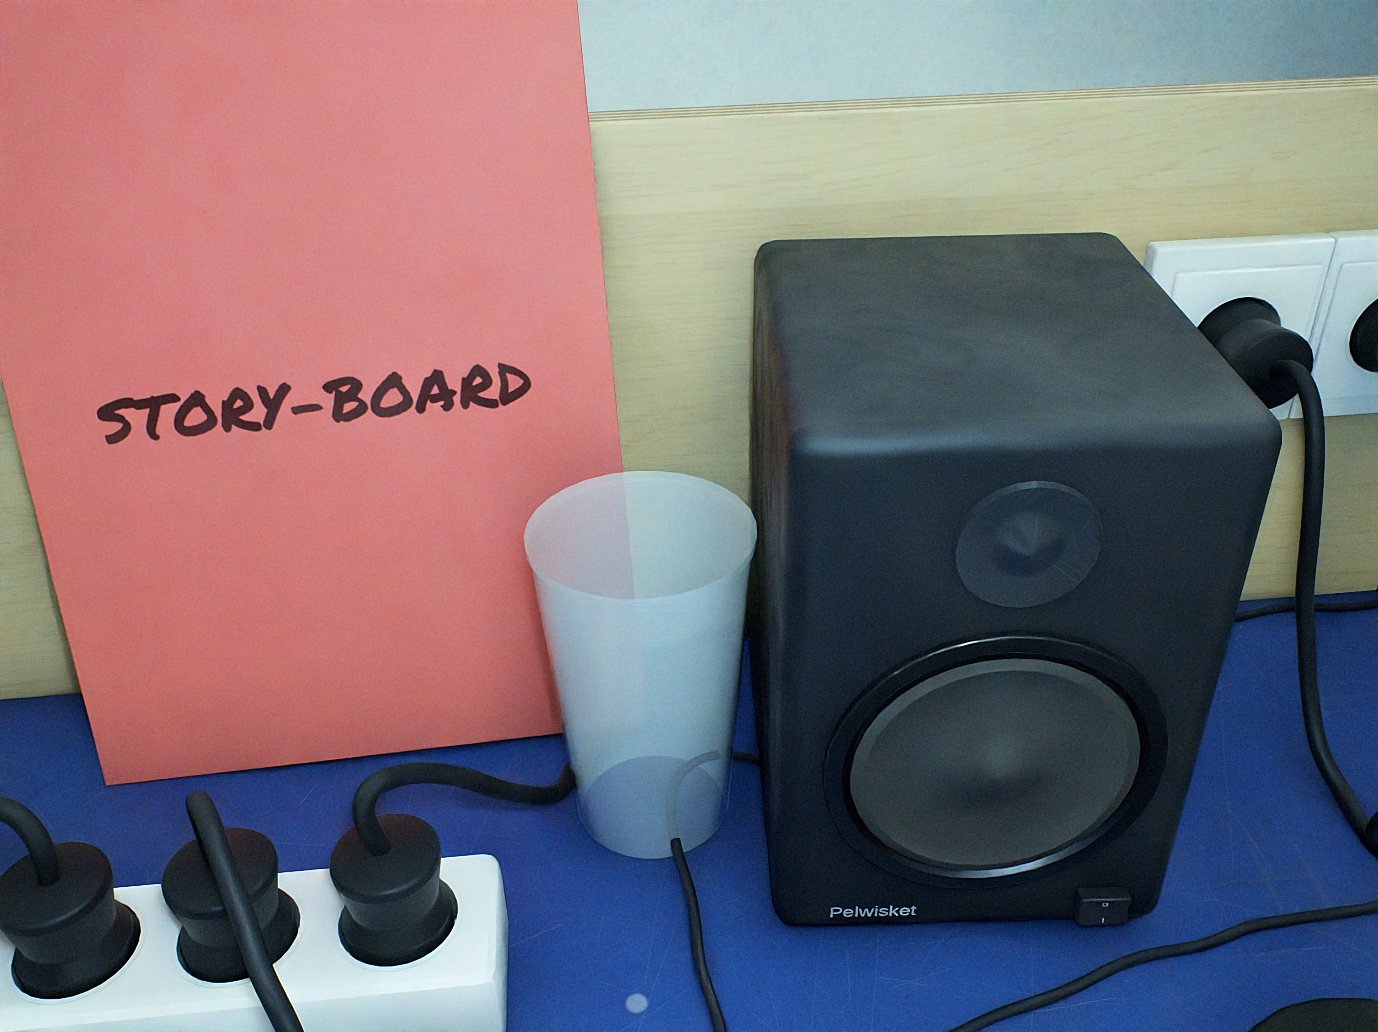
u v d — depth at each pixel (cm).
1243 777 52.0
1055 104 47.9
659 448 54.1
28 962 39.4
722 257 49.8
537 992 43.8
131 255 46.2
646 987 43.9
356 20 44.4
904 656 38.4
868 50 67.4
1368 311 52.7
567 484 50.5
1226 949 44.8
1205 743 53.8
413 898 39.3
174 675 51.5
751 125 47.1
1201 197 50.6
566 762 53.5
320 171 45.9
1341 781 50.4
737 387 53.0
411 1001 39.8
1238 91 48.6
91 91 44.3
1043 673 38.4
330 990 39.5
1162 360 37.8
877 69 68.0
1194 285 51.3
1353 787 51.4
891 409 35.4
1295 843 48.9
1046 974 44.1
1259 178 50.4
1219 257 51.0
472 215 46.9
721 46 66.5
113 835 50.4
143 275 46.4
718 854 49.0
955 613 37.5
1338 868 47.8
